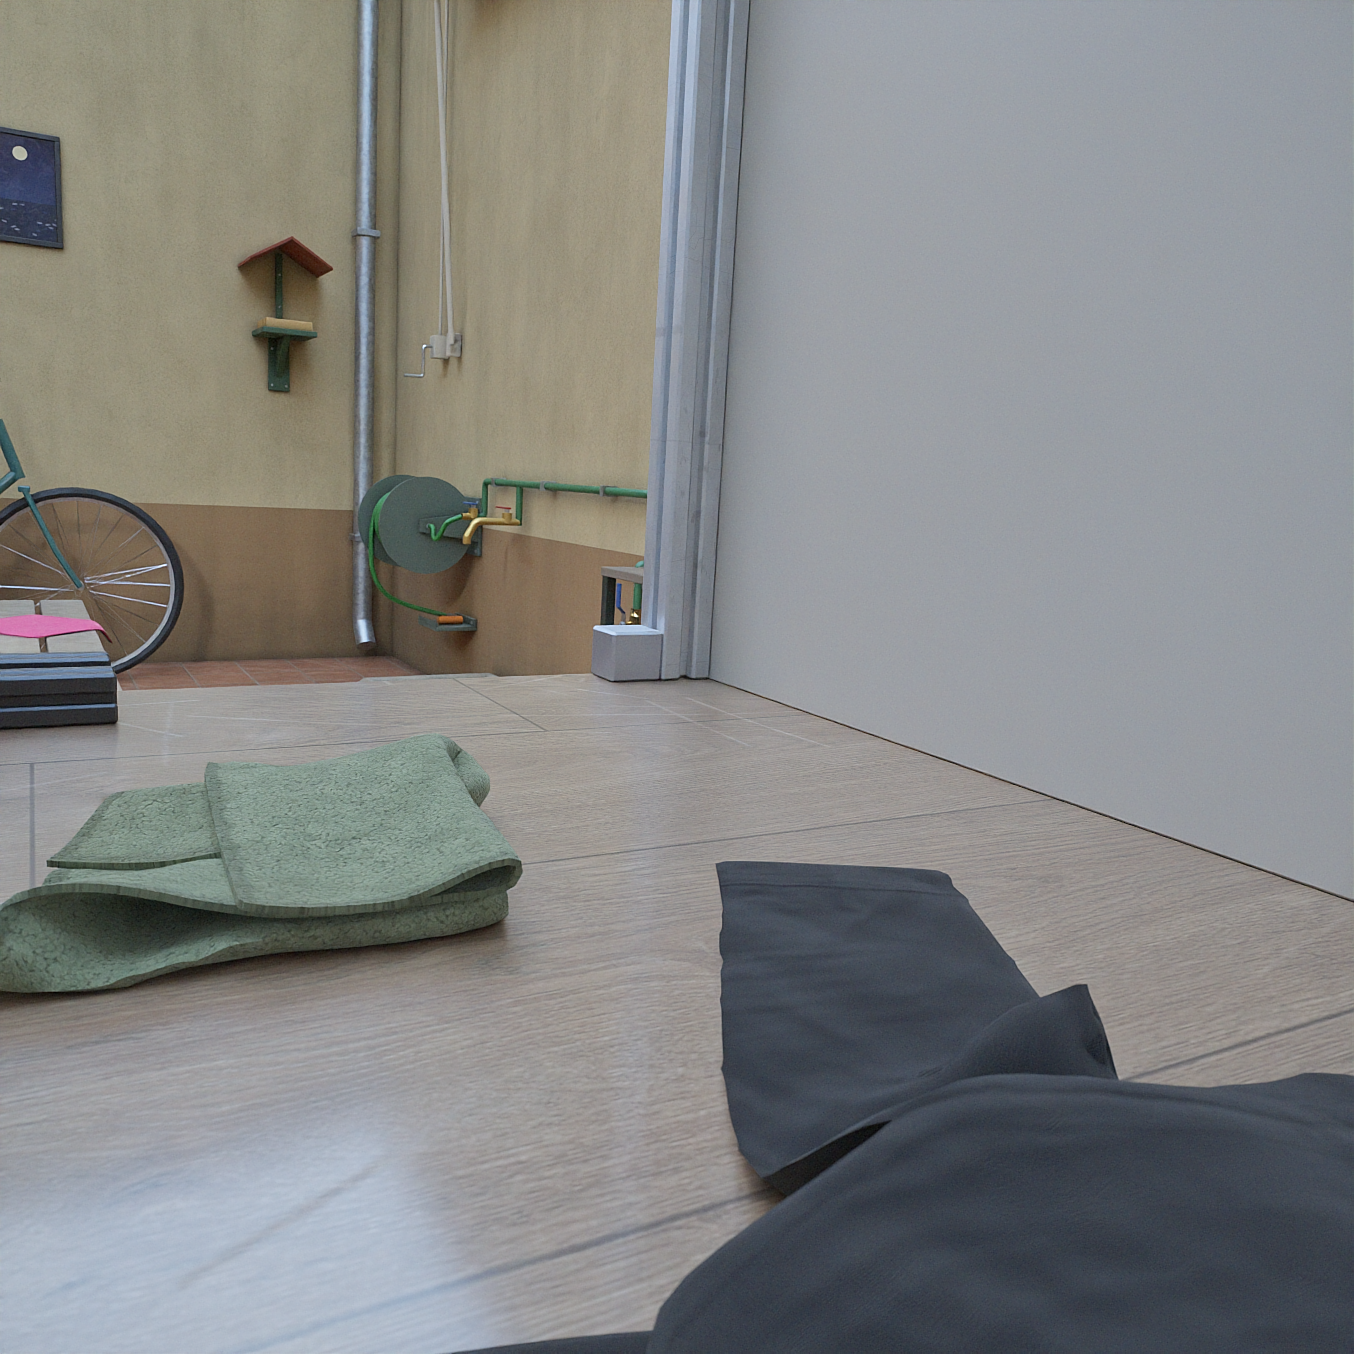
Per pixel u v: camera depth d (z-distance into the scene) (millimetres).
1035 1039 194
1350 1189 147
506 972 248
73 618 2447
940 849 352
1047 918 299
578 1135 189
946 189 458
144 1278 150
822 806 392
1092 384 398
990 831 374
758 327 579
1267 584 344
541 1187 174
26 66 3936
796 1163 161
